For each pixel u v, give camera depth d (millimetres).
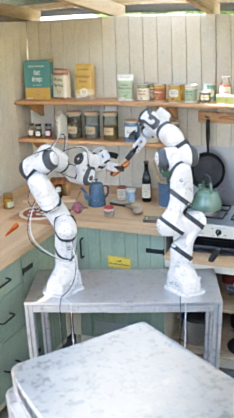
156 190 3808
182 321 3790
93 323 3632
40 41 3829
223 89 3334
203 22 3367
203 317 3475
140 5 3765
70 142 3744
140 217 3444
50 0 3851
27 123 3995
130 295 2840
